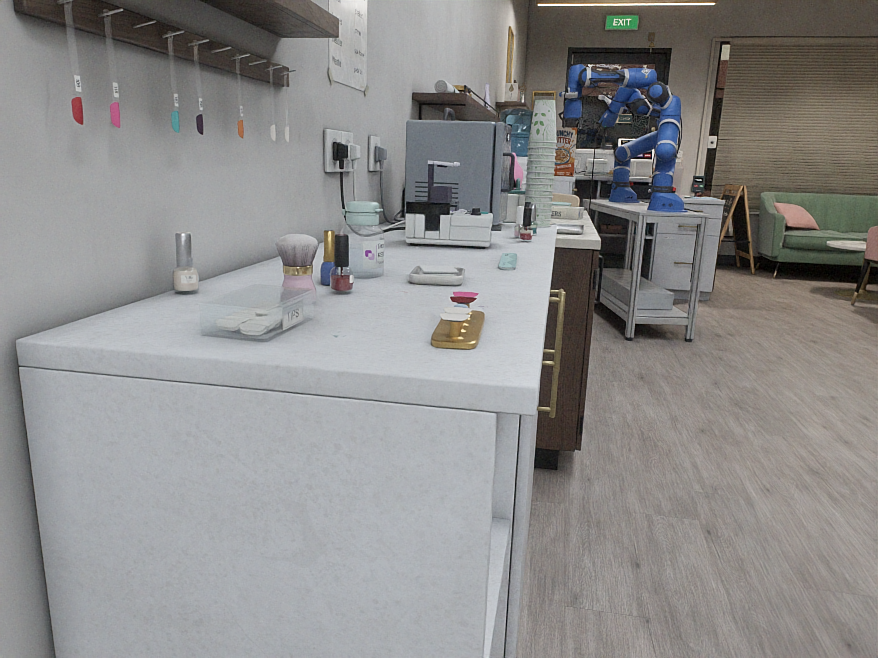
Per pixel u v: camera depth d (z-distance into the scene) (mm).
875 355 3671
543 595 1528
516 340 642
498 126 1651
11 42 569
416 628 582
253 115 1017
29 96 592
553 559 1669
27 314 609
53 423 601
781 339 3954
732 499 2005
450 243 1313
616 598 1526
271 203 1104
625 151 4450
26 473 622
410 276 916
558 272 1986
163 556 614
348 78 1435
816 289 5711
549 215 1826
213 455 578
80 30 648
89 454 601
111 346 578
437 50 2361
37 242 614
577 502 1956
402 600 578
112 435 592
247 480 578
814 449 2390
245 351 576
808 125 6553
